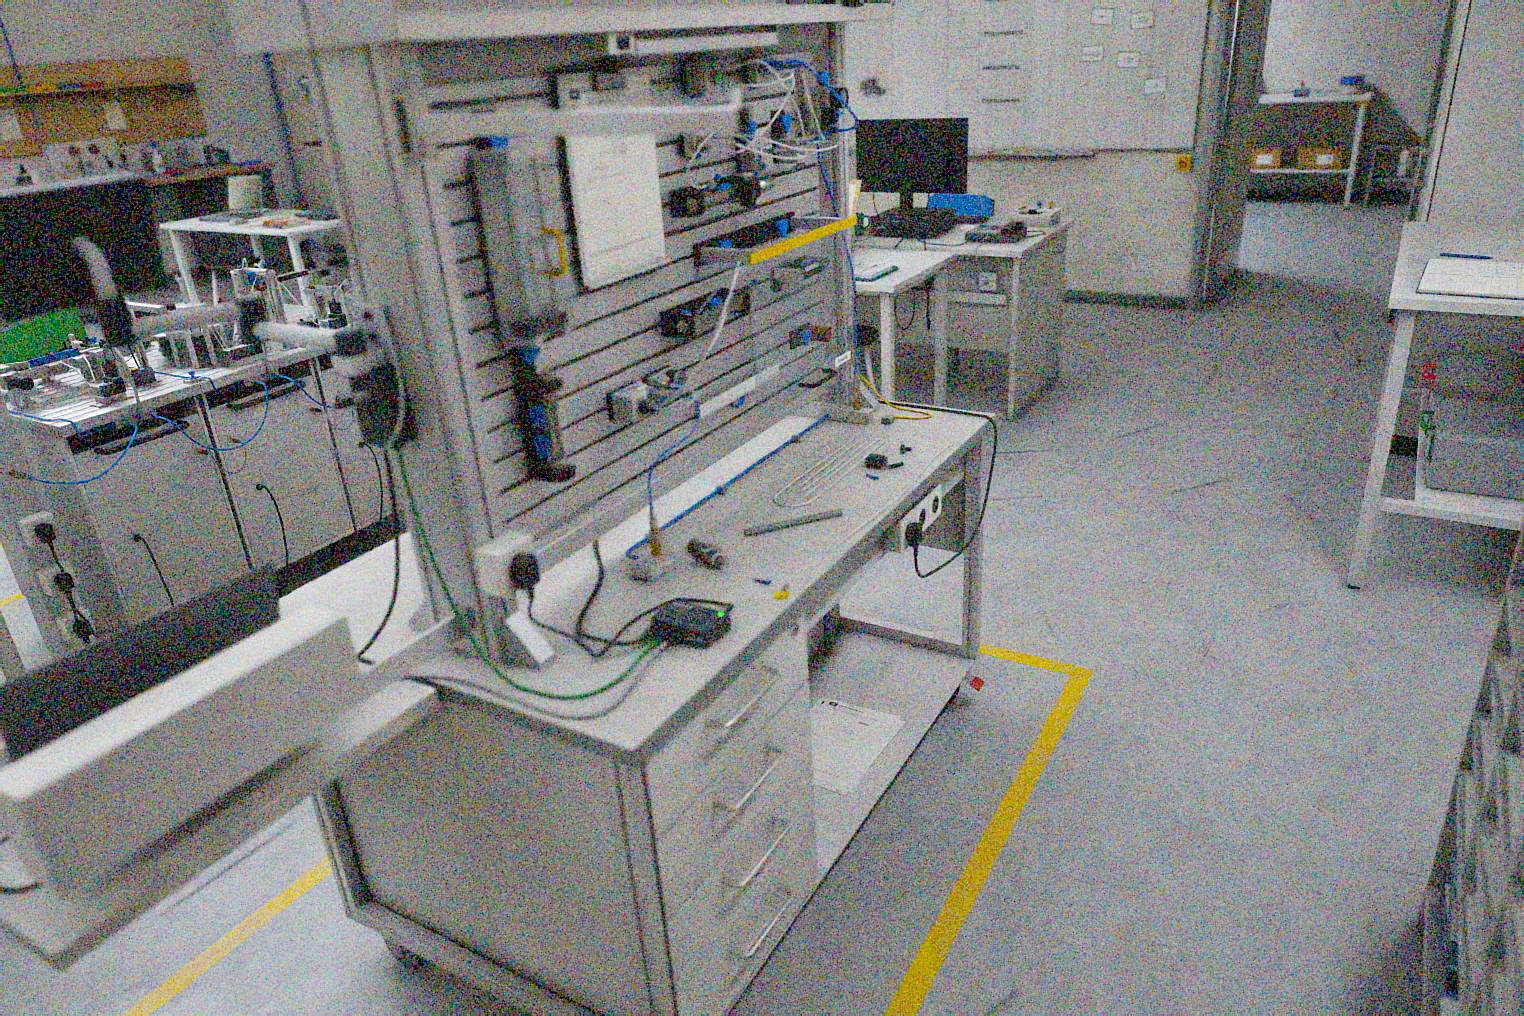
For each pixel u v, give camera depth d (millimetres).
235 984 2040
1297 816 2291
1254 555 3389
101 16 8209
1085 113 6068
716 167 1927
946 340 4510
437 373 1377
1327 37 8965
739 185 1898
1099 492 3907
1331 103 9067
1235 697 2699
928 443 2280
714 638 1572
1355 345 5379
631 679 1500
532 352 1552
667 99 1769
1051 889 2141
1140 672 2826
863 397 2483
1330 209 8917
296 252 6152
